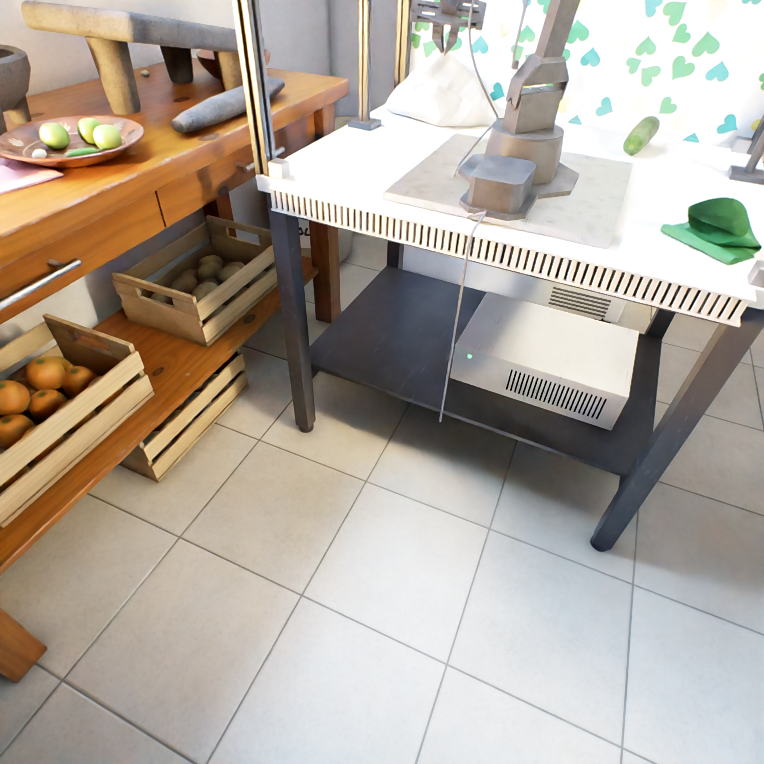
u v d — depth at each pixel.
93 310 1.471
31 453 0.938
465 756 0.875
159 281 1.472
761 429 1.472
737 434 1.454
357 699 0.934
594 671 0.980
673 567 1.145
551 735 0.901
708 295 0.685
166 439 1.252
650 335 1.406
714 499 1.285
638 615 1.063
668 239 0.777
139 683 0.944
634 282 0.715
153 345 1.337
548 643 1.016
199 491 1.262
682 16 1.019
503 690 0.952
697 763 0.876
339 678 0.959
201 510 1.222
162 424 1.383
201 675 0.957
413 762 0.867
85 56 1.231
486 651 1.002
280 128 1.125
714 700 0.949
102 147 0.850
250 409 1.476
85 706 0.915
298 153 1.016
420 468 1.333
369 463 1.341
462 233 0.785
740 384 1.616
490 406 1.183
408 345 1.345
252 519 1.207
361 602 1.067
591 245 0.751
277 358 1.650
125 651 0.984
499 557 1.152
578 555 1.161
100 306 1.490
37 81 1.148
